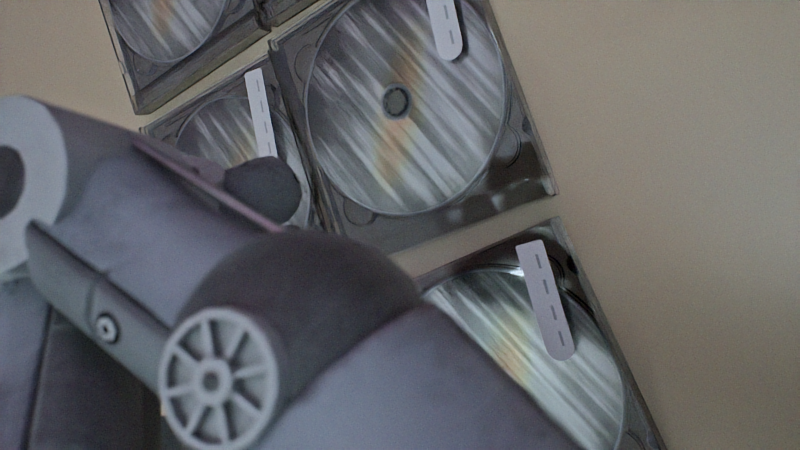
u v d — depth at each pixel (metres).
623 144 0.254
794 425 0.234
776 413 0.236
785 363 0.233
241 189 0.170
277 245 0.077
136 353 0.078
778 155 0.227
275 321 0.067
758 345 0.237
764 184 0.230
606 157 0.258
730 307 0.240
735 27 0.230
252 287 0.071
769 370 0.236
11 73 0.472
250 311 0.068
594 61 0.256
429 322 0.073
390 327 0.070
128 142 0.102
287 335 0.067
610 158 0.257
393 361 0.066
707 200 0.240
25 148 0.090
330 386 0.064
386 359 0.066
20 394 0.093
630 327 0.260
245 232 0.089
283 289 0.070
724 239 0.239
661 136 0.246
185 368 0.069
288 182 0.179
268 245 0.078
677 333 0.251
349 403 0.063
